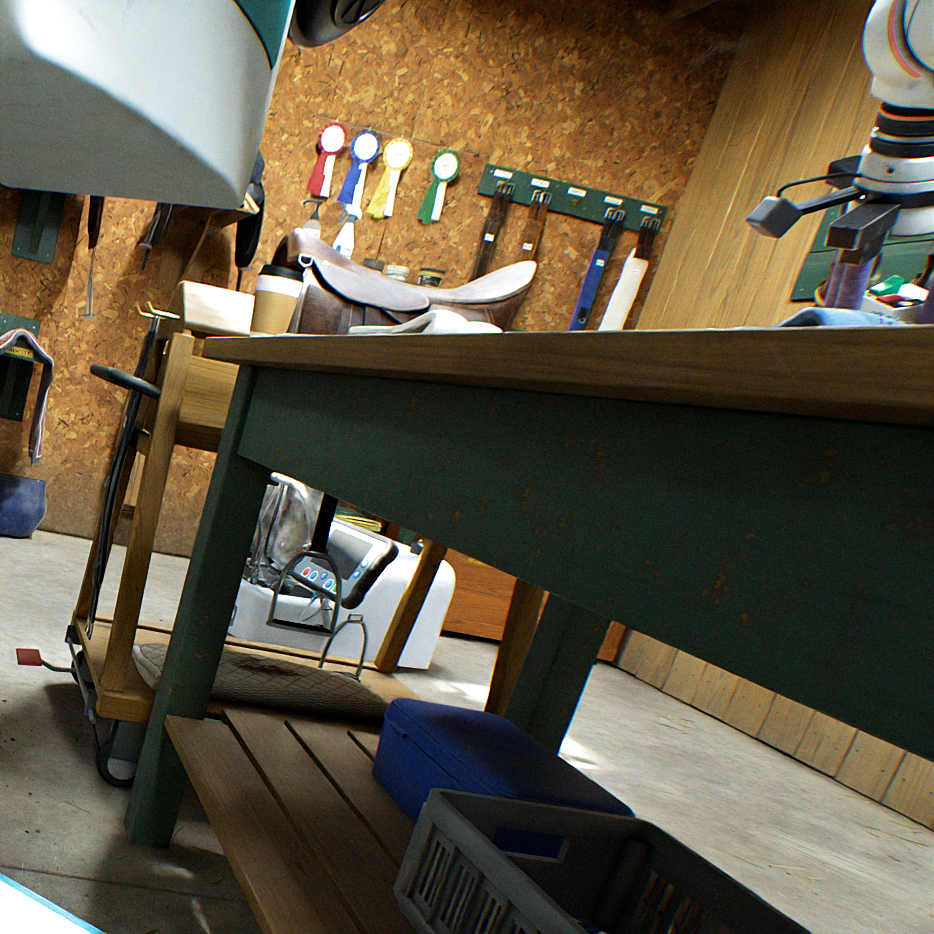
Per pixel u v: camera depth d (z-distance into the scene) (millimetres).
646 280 3666
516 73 3428
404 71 3407
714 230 3389
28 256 3501
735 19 3414
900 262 2648
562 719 1418
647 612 490
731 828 2056
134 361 3653
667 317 3545
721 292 3304
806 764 2700
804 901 1751
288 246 1588
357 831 1117
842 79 2967
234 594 1333
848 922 1699
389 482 809
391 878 1019
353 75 3402
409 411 795
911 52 632
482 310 1538
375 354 760
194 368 1541
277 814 1118
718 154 3435
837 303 740
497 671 1657
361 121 3447
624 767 2329
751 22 3390
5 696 1940
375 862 1048
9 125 417
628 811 1033
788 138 3135
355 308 1509
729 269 3286
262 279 1251
